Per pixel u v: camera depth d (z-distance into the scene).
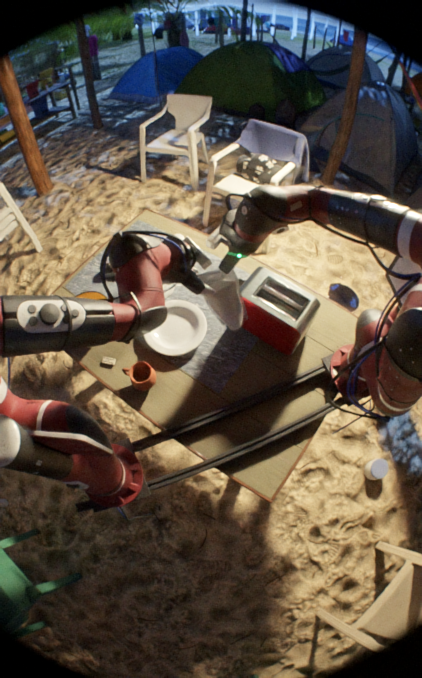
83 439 0.437
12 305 0.385
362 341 0.741
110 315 0.490
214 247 0.755
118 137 3.388
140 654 1.102
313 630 1.158
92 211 2.646
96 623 1.198
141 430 1.772
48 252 2.430
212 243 0.745
